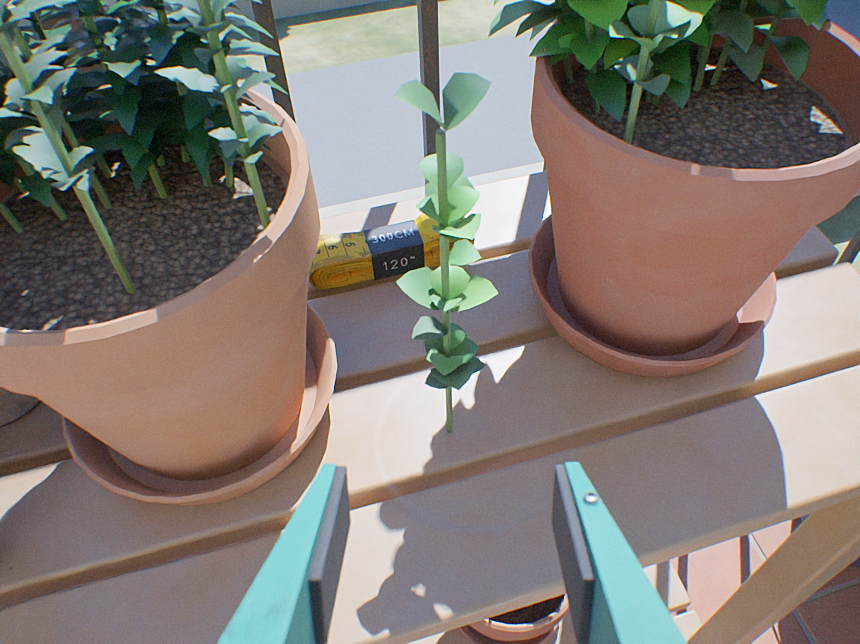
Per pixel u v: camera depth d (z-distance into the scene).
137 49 0.227
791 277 0.398
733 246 0.272
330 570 0.118
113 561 0.303
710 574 1.044
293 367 0.300
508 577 0.294
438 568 0.297
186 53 0.228
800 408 0.343
